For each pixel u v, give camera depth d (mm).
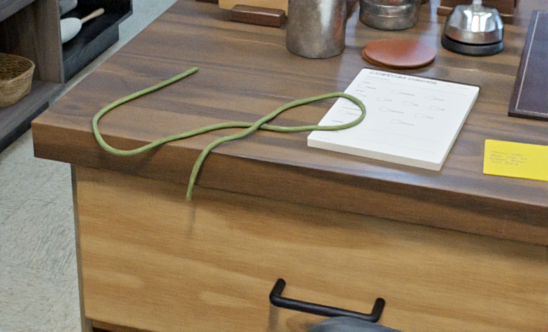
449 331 1097
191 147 1081
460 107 1164
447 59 1315
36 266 2637
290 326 1155
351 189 1043
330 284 1119
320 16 1284
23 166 3112
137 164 1108
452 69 1285
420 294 1091
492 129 1135
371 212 1047
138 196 1149
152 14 4324
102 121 1132
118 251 1186
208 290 1170
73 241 2745
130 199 1154
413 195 1026
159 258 1173
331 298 1125
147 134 1106
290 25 1311
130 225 1167
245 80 1241
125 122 1131
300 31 1299
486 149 1088
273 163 1058
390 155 1060
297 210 1096
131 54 1307
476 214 1013
